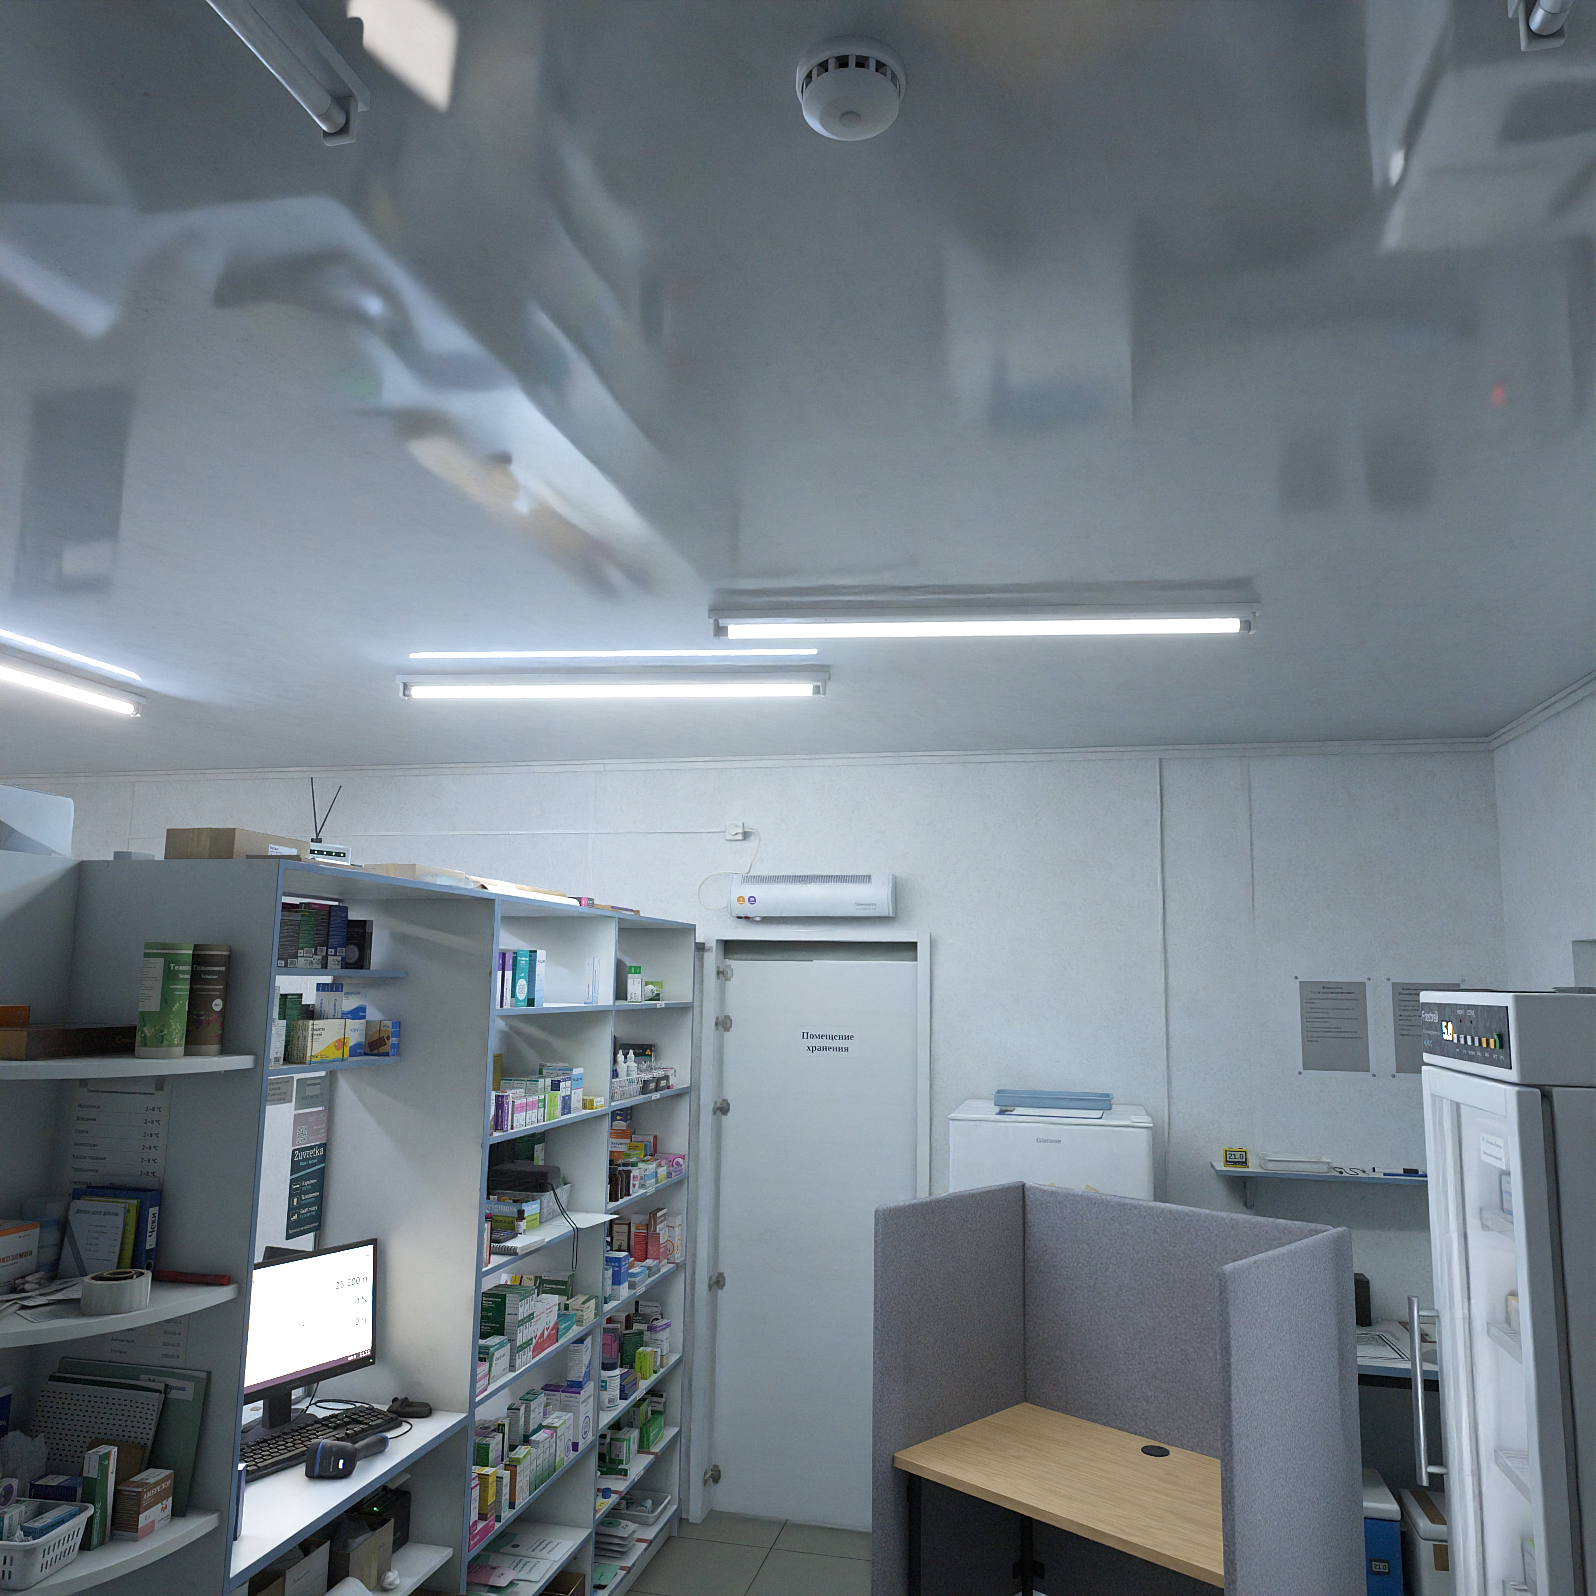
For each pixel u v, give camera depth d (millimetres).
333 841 5139
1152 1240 3291
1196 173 1312
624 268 1505
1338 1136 4123
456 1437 2861
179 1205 2169
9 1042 1943
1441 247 1435
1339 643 3080
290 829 5193
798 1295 4508
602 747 4642
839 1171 4539
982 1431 3266
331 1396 2945
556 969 3832
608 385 1804
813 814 4691
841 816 4665
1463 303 1550
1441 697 3627
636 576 2659
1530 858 3853
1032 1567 3412
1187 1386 3179
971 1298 3380
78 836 5428
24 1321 1871
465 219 1413
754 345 1683
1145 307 1572
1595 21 1097
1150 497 2182
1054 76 1175
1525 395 1786
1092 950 4388
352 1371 2942
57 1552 1843
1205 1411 3139
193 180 1352
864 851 4626
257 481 2179
